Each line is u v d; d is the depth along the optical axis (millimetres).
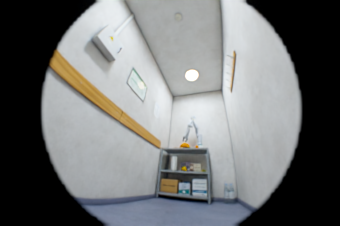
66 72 761
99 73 1089
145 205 1208
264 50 640
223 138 2371
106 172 1042
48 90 638
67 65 767
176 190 1816
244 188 1363
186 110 3047
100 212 694
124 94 1429
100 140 1034
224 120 2568
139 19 1769
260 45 677
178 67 2559
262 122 816
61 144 700
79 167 802
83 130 885
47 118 623
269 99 679
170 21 1774
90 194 834
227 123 2509
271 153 684
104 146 1068
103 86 1128
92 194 852
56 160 638
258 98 852
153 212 978
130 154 1417
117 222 599
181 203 1531
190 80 2854
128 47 1578
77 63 867
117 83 1327
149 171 1789
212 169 2132
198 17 1680
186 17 1700
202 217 914
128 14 1605
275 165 620
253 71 878
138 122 1656
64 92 759
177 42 2079
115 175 1141
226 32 1547
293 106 438
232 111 1948
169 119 2954
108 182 1041
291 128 463
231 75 1628
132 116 1539
